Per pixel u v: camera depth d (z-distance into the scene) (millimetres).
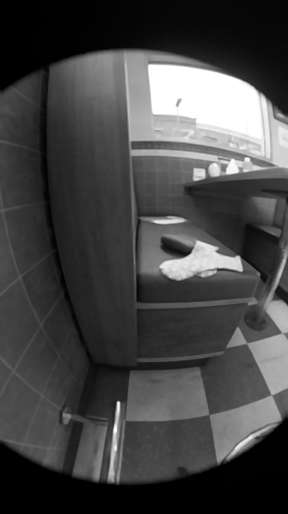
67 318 372
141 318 406
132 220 274
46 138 222
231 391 396
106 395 456
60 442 198
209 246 509
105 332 409
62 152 220
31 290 237
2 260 170
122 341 422
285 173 207
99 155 223
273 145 800
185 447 250
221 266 356
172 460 217
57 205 267
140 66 626
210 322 402
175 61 585
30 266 237
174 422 340
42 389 213
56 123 191
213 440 248
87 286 344
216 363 534
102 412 390
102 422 244
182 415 360
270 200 1067
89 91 160
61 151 219
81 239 296
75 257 314
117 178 241
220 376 472
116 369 568
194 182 878
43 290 276
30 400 171
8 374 146
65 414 249
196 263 371
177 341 444
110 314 376
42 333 256
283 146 769
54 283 320
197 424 316
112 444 189
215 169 594
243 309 376
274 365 423
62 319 345
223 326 409
